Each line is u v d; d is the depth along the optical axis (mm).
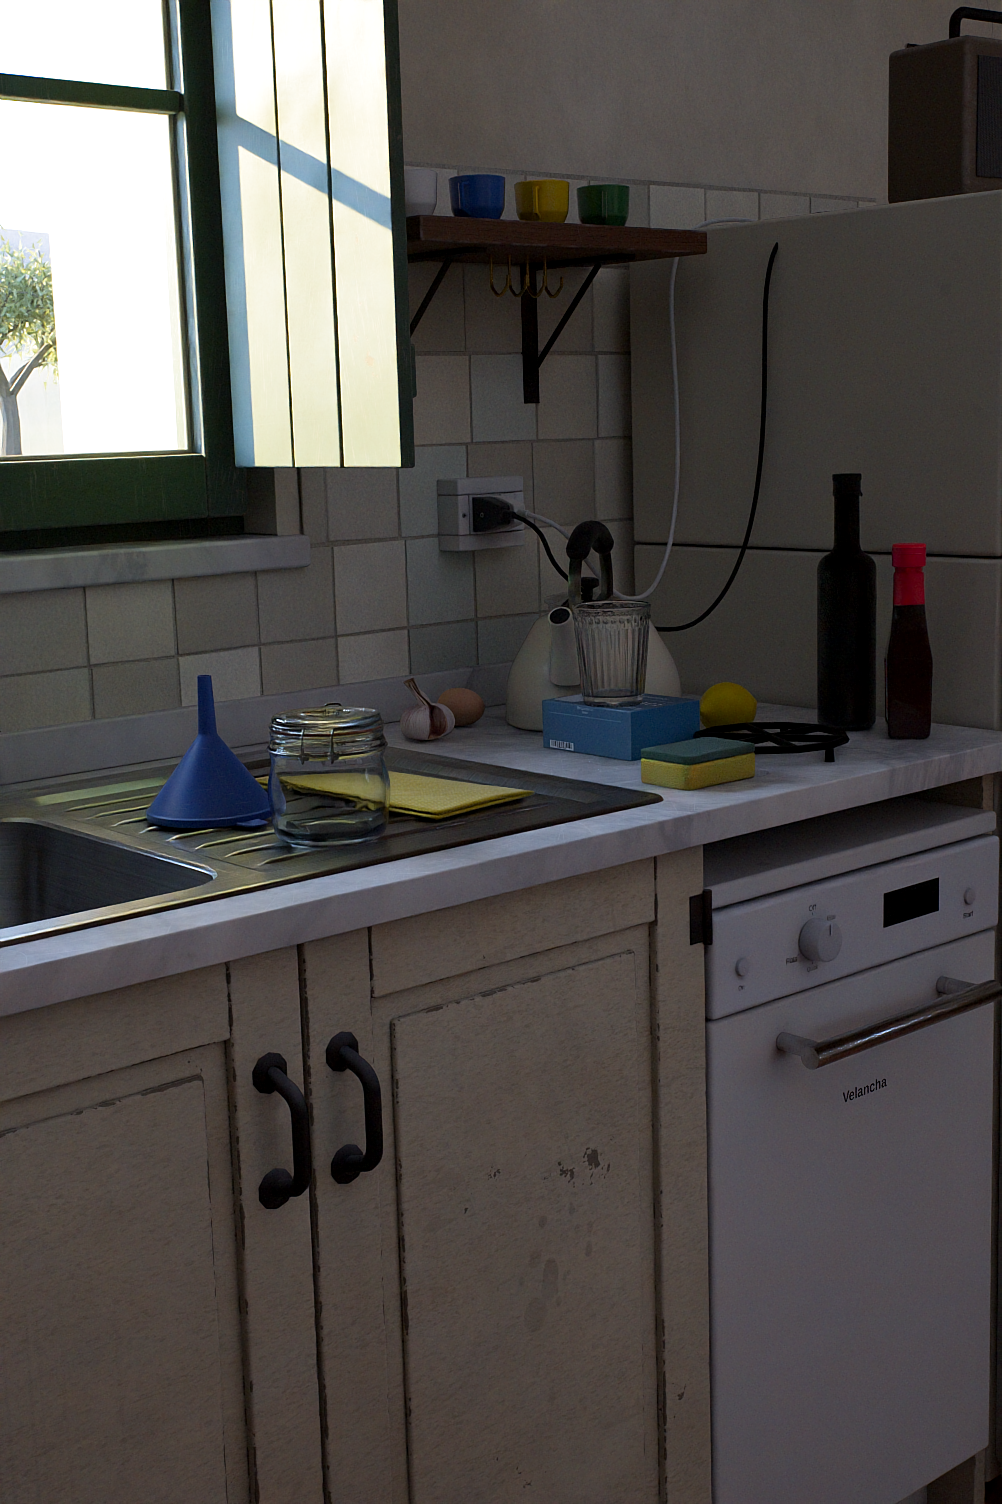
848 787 1784
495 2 2198
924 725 1965
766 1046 1787
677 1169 1721
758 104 2505
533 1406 1635
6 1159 1276
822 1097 1851
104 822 1702
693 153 2436
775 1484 1867
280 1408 1449
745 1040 1766
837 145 2616
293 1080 1424
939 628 2061
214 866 1492
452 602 2243
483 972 1551
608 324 2360
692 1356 1762
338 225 1825
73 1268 1320
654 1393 1747
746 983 1752
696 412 2281
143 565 1949
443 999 1525
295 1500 1469
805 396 2155
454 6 2160
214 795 1662
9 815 1714
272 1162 1419
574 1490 1681
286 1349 1447
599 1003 1635
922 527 2060
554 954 1602
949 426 2018
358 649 2159
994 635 2011
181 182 1991
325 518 2112
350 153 1796
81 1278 1325
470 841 1555
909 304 2035
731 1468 1820
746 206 2500
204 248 1998
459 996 1536
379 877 1450
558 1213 1630
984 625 2018
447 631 2242
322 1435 1487
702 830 1656
